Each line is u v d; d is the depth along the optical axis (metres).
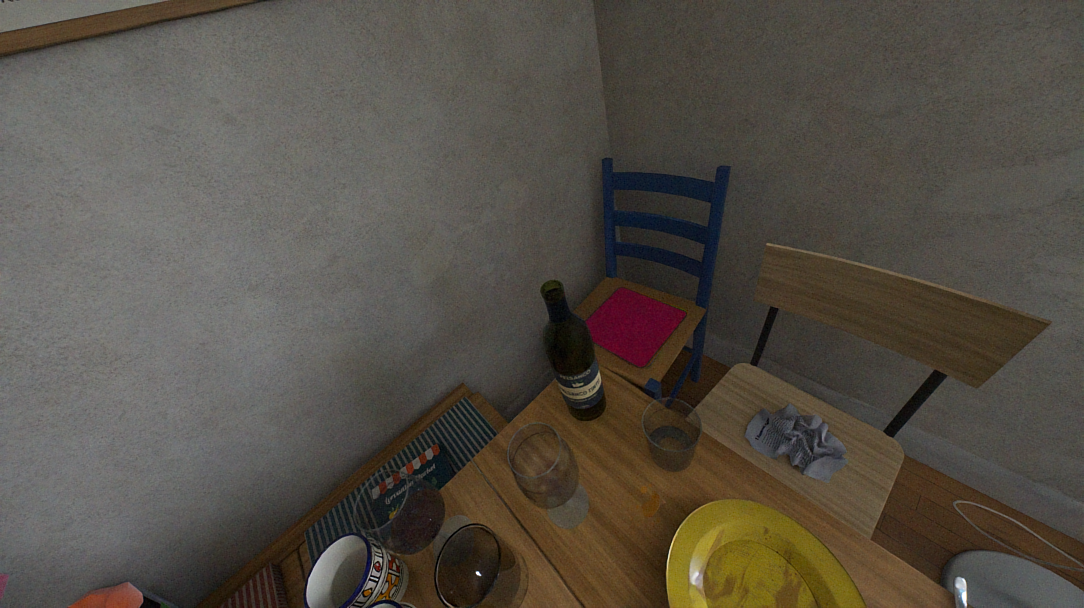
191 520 0.740
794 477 0.719
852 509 0.660
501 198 0.969
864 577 0.391
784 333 1.137
